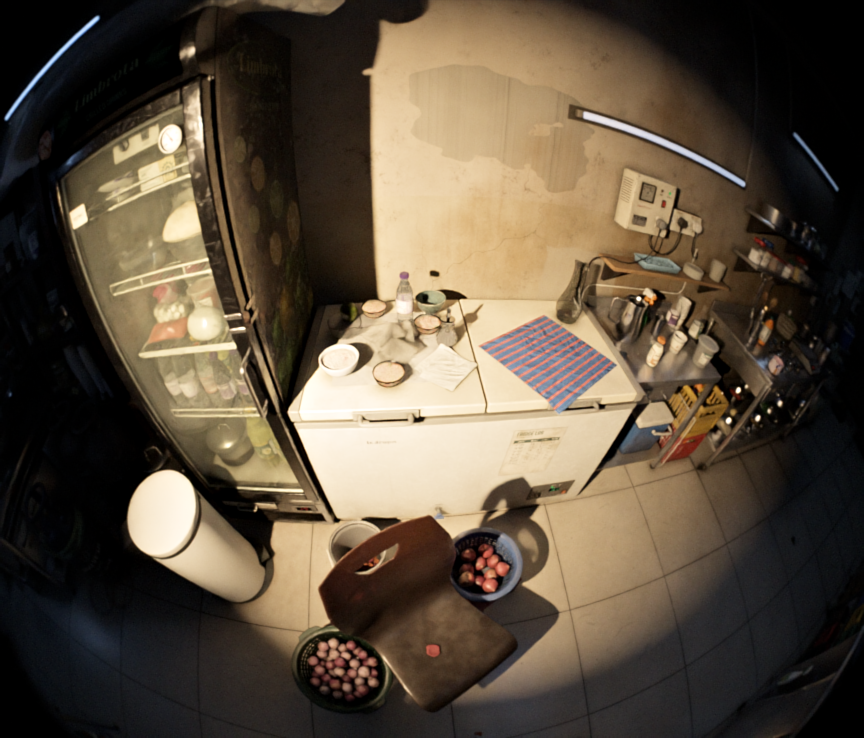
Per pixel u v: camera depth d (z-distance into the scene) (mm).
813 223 1097
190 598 1174
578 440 1266
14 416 796
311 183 1140
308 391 1072
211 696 805
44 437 1073
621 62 774
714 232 1318
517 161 1143
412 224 1314
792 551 1144
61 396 1259
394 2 636
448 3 650
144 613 1014
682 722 625
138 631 918
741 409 1935
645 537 1511
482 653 857
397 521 1640
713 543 1396
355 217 1267
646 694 847
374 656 1104
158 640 931
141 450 1323
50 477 1046
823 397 1689
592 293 1598
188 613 1109
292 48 722
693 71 697
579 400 1077
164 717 581
